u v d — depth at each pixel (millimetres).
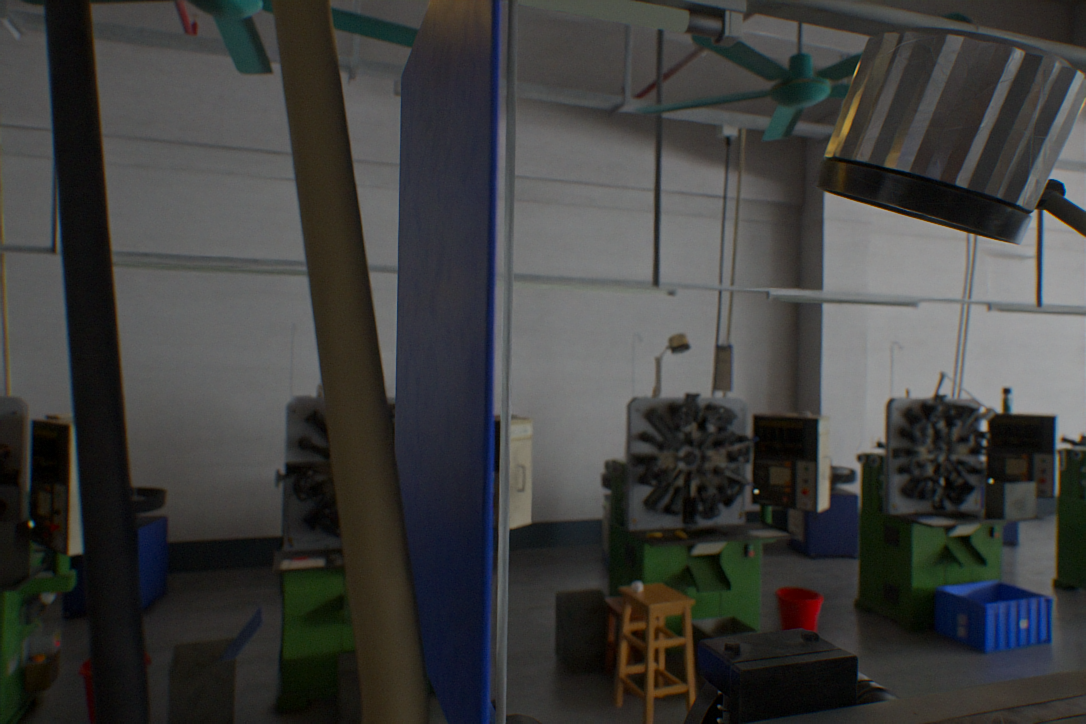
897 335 8865
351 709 3676
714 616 4760
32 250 3516
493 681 4324
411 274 399
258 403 6601
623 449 7729
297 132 275
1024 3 5334
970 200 417
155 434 6340
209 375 6474
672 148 7829
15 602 3657
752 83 7093
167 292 6368
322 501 4151
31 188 6050
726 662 458
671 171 7825
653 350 7838
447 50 314
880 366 8786
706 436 4933
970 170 416
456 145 292
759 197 8170
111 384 245
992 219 422
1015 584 6470
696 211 7960
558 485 7502
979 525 5467
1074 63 1174
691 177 7901
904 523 5332
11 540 3388
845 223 8111
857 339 8163
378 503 251
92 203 256
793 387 8397
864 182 440
